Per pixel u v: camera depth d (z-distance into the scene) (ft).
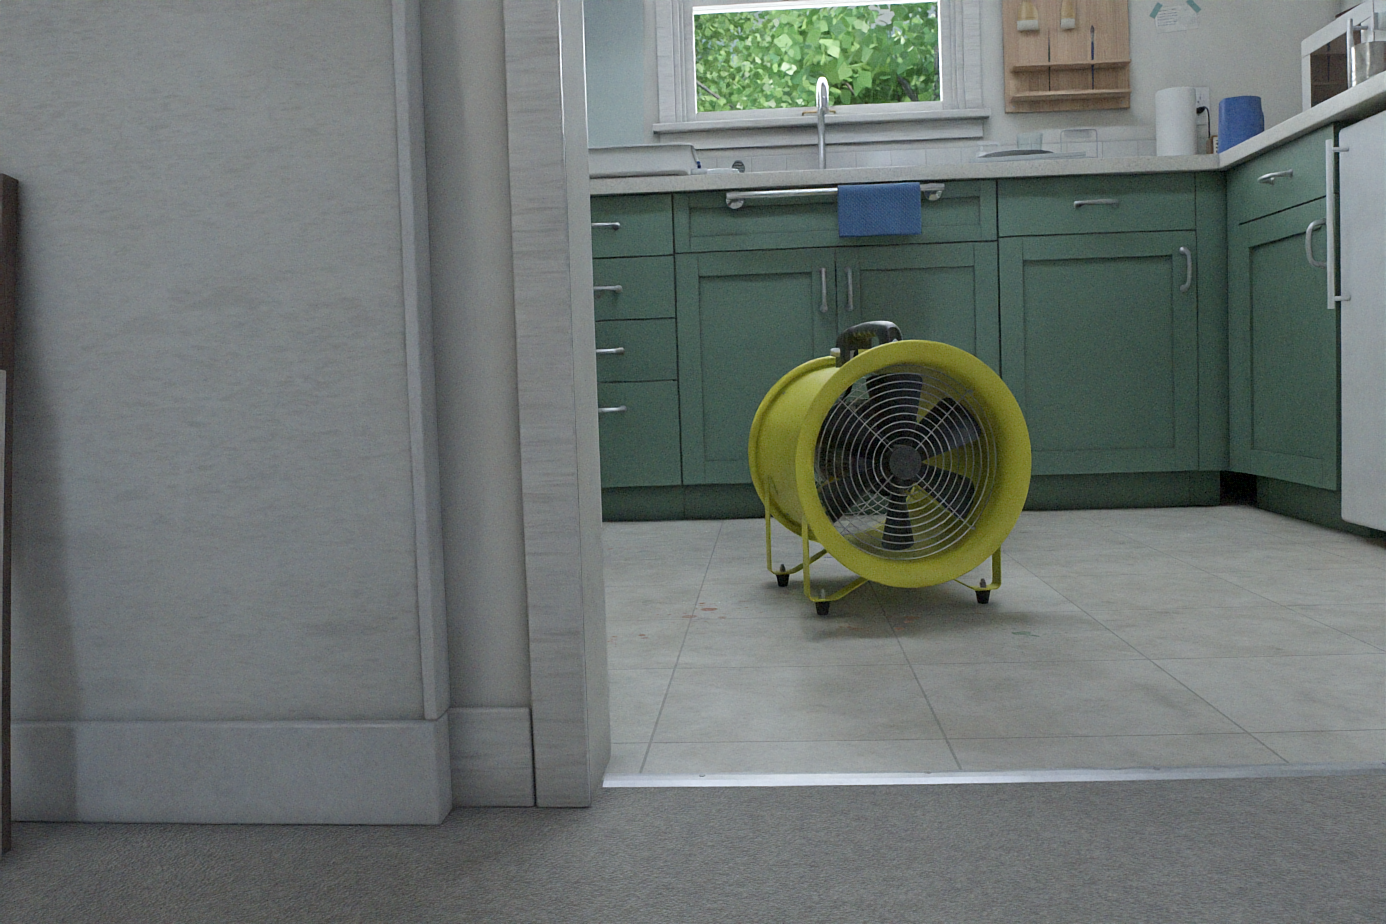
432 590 3.162
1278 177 8.374
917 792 3.298
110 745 3.215
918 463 5.801
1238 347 9.237
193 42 3.115
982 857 2.833
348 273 3.123
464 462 3.265
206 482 3.188
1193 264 9.425
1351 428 7.424
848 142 11.450
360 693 3.193
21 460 3.224
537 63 3.143
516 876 2.818
